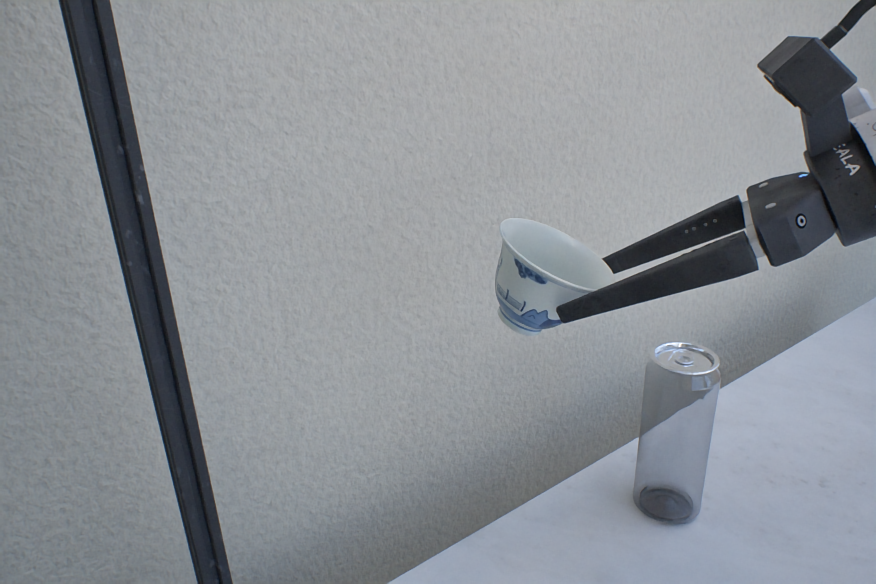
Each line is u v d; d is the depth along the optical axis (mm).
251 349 587
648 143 811
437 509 793
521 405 824
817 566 606
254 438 616
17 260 461
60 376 501
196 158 510
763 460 743
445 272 688
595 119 746
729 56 851
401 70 588
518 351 790
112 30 333
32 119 441
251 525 644
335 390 653
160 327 398
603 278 475
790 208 366
